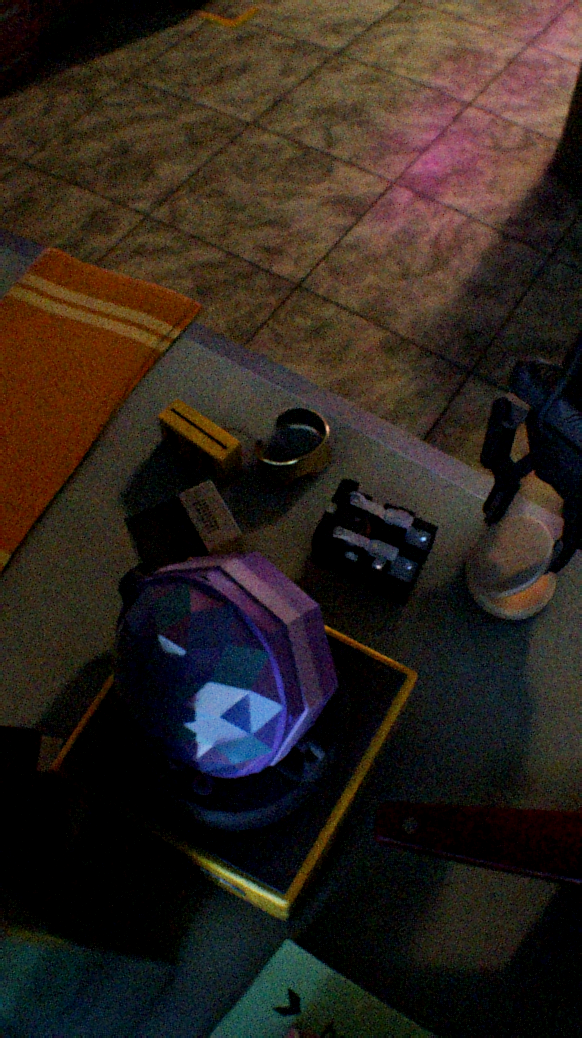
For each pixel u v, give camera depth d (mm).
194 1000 582
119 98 1838
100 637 703
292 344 1524
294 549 740
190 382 812
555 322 1562
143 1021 574
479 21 2017
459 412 1469
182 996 583
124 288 853
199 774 492
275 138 1771
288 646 408
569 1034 571
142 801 511
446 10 2036
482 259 1625
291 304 1564
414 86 1869
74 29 1924
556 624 714
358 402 1473
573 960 596
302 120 1801
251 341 1526
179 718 397
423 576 731
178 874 623
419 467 776
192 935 604
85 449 771
